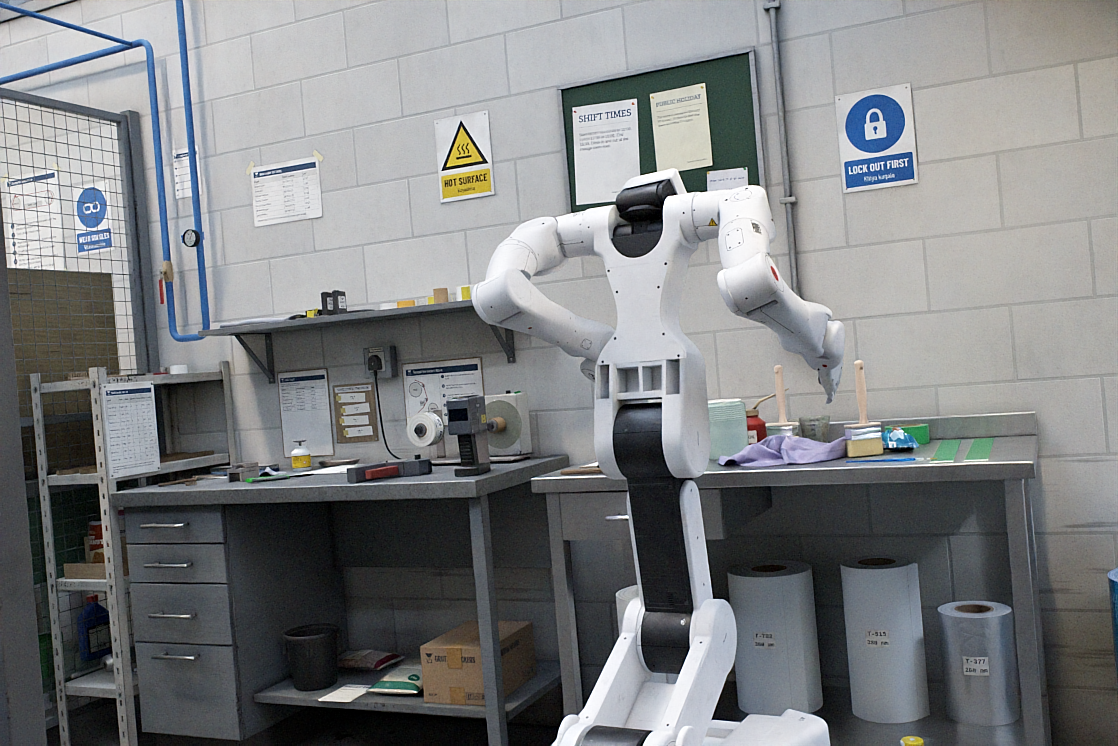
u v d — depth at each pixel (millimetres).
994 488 2850
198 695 3282
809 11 3007
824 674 3055
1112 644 2747
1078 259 2748
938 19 2867
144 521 3348
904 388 2937
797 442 2712
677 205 2172
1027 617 2302
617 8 3243
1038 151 2778
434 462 3340
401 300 3598
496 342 3455
